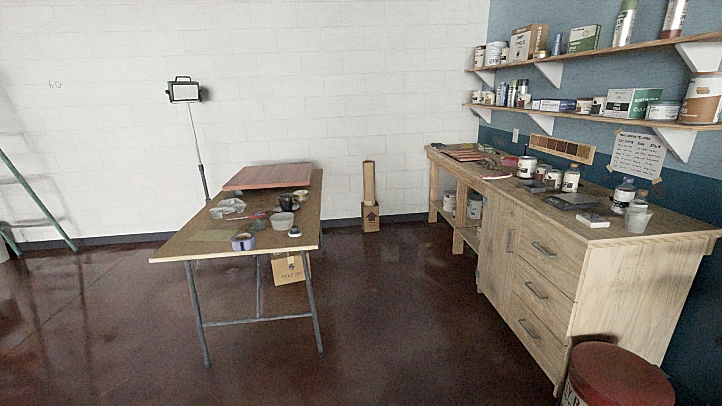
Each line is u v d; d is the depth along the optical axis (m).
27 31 2.638
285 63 2.923
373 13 2.858
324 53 2.929
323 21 2.839
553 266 1.447
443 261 2.756
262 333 2.013
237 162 3.186
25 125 2.875
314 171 2.756
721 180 1.269
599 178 1.852
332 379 1.673
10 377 1.763
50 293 2.520
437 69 3.081
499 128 2.912
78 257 3.080
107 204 3.194
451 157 2.706
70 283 2.647
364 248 3.035
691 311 1.412
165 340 1.987
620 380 1.152
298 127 3.131
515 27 2.562
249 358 1.827
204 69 2.871
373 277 2.563
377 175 3.387
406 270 2.642
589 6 1.838
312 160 3.258
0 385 1.716
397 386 1.620
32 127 2.887
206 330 2.058
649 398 1.089
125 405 1.576
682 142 1.348
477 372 1.681
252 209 1.912
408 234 3.287
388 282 2.489
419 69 3.063
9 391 1.678
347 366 1.748
